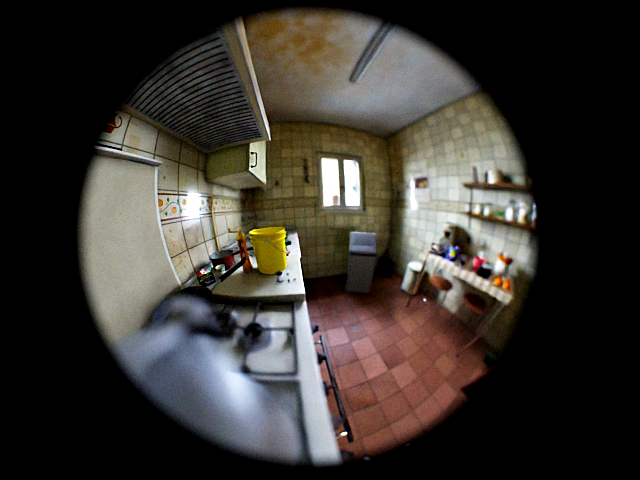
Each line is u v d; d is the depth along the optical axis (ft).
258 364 0.514
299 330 0.868
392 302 3.731
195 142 1.034
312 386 0.379
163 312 0.523
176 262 1.040
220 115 0.757
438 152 2.221
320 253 5.905
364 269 4.404
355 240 4.594
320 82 1.825
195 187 1.453
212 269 1.717
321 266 6.104
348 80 1.607
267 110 3.049
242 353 0.577
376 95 1.978
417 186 3.806
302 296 1.264
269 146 4.294
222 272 1.482
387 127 3.732
